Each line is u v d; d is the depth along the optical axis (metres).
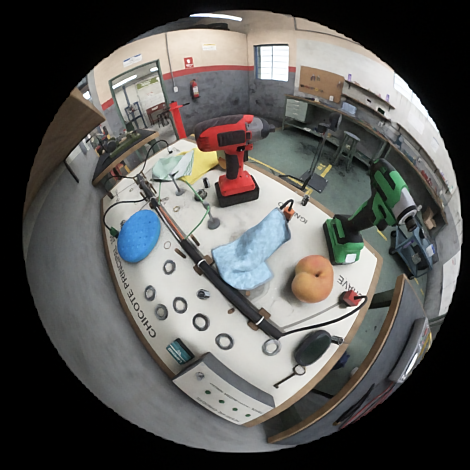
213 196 0.381
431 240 0.545
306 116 1.862
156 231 0.308
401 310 0.127
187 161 0.455
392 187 0.104
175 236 0.323
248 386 0.140
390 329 0.118
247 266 0.232
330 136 1.954
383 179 0.118
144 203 0.391
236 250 0.276
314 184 1.508
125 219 0.363
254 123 0.198
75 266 0.139
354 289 0.235
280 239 0.262
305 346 0.175
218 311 0.238
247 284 0.246
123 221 0.360
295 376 0.155
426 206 0.878
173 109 0.868
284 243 0.303
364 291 0.227
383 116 0.778
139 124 3.726
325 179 1.564
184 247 0.280
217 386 0.124
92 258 0.226
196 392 0.112
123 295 0.243
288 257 0.287
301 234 0.312
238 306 0.221
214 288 0.261
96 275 0.208
